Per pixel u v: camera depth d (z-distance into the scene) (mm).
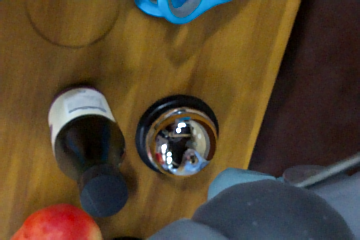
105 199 377
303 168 148
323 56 887
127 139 548
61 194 550
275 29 550
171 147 515
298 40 865
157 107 540
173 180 579
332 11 863
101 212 380
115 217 576
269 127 907
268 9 540
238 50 547
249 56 552
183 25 523
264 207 72
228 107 566
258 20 541
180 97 543
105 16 500
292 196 74
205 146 524
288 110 905
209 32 532
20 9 478
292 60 875
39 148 527
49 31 492
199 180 587
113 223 577
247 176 145
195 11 475
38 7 482
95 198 375
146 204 580
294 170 147
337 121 939
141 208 580
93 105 457
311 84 899
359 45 898
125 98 533
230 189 79
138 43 517
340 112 934
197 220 74
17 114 510
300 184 86
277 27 549
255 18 540
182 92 546
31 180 536
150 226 591
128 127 544
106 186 374
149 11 501
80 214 515
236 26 537
